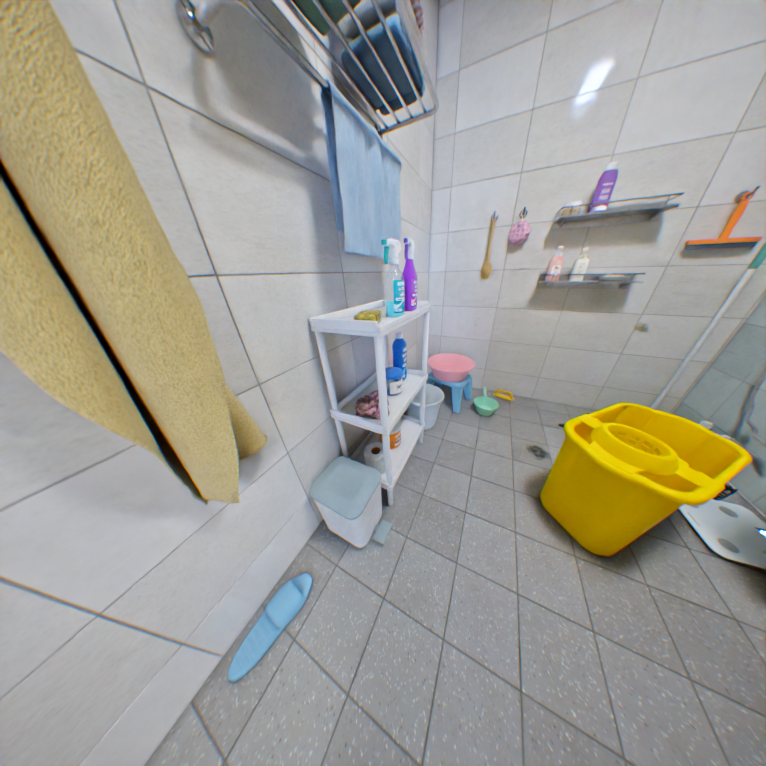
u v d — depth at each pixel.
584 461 0.621
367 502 0.642
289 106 0.421
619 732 0.394
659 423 0.735
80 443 0.261
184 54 0.275
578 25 0.776
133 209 0.201
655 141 0.822
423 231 1.267
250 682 0.473
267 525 0.580
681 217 0.880
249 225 0.403
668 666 0.462
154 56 0.252
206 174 0.327
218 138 0.331
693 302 0.976
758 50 0.640
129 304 0.214
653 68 0.747
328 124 0.430
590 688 0.445
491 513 0.831
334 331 0.559
